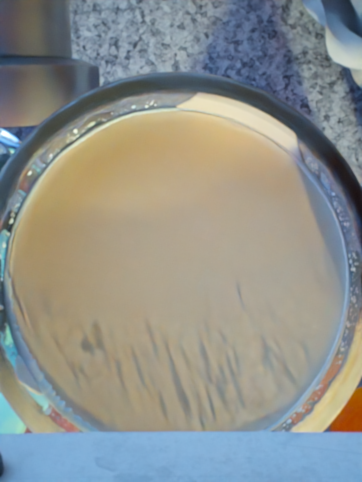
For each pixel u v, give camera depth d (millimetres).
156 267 195
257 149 197
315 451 133
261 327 195
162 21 597
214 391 194
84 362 194
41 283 194
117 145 196
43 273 195
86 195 196
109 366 194
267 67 597
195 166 197
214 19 595
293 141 191
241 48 596
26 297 194
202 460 131
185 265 195
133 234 195
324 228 196
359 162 600
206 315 195
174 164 196
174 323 194
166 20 597
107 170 196
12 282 194
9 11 452
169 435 135
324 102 597
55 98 455
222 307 195
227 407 194
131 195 196
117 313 194
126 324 194
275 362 194
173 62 599
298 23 593
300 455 132
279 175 197
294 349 195
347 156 600
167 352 194
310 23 592
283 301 195
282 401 194
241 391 194
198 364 194
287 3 592
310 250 196
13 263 194
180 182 196
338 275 196
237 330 195
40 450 133
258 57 596
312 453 132
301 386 194
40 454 132
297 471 129
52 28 465
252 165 197
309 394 194
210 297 195
